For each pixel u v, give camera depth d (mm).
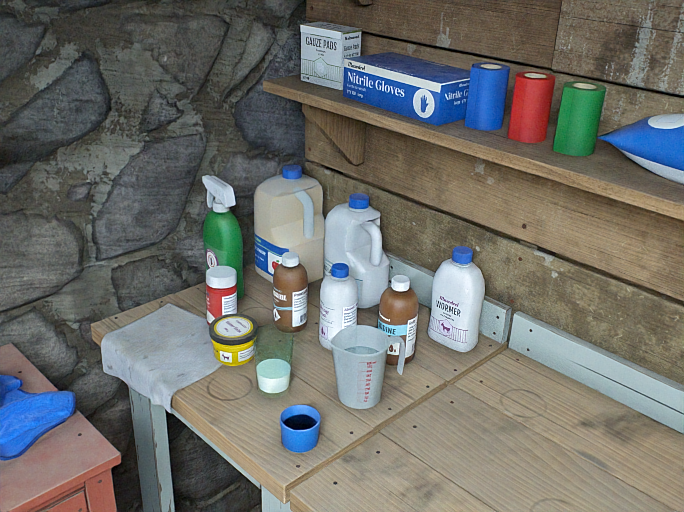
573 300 1344
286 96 1444
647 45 1110
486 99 1187
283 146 1740
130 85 1425
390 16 1459
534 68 1265
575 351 1341
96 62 1349
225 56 1560
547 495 1095
